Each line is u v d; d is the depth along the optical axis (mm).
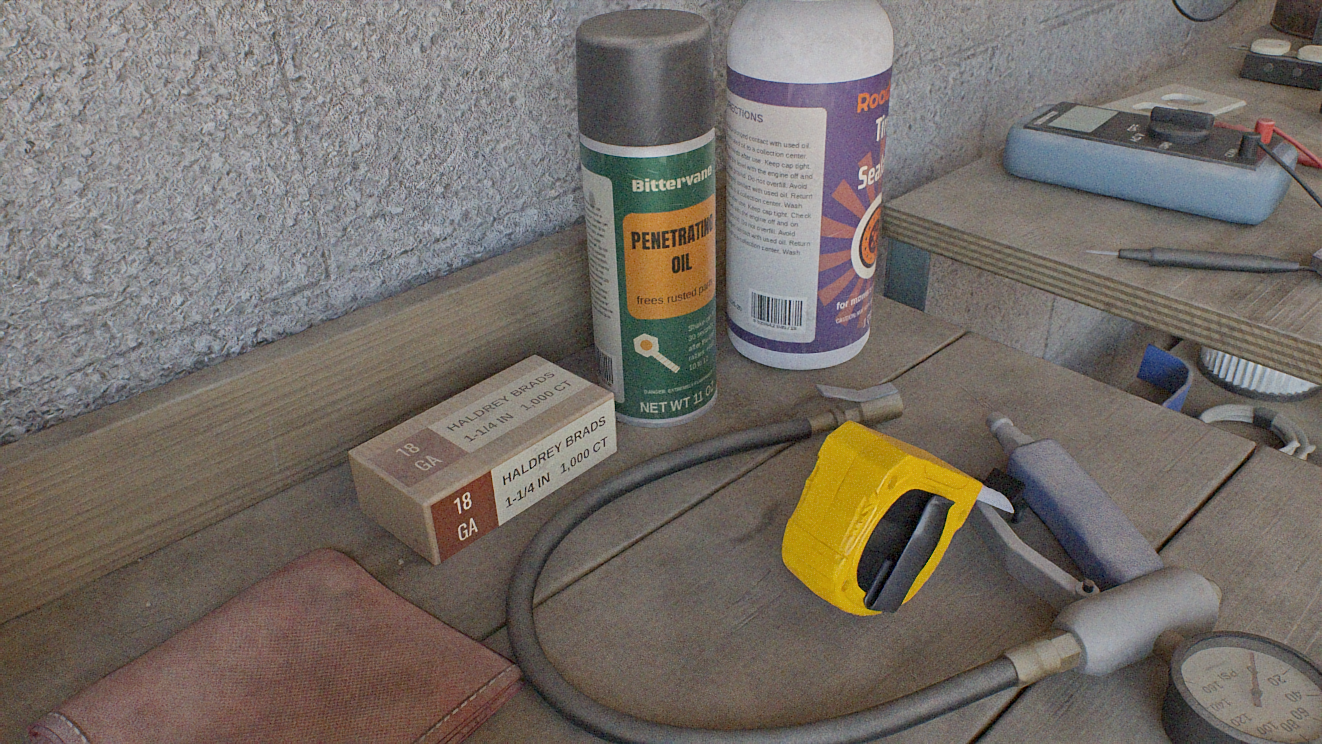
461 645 414
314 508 500
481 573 457
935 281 965
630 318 517
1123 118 758
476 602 442
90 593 455
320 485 515
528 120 579
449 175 557
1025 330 1140
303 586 432
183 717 383
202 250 480
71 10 409
